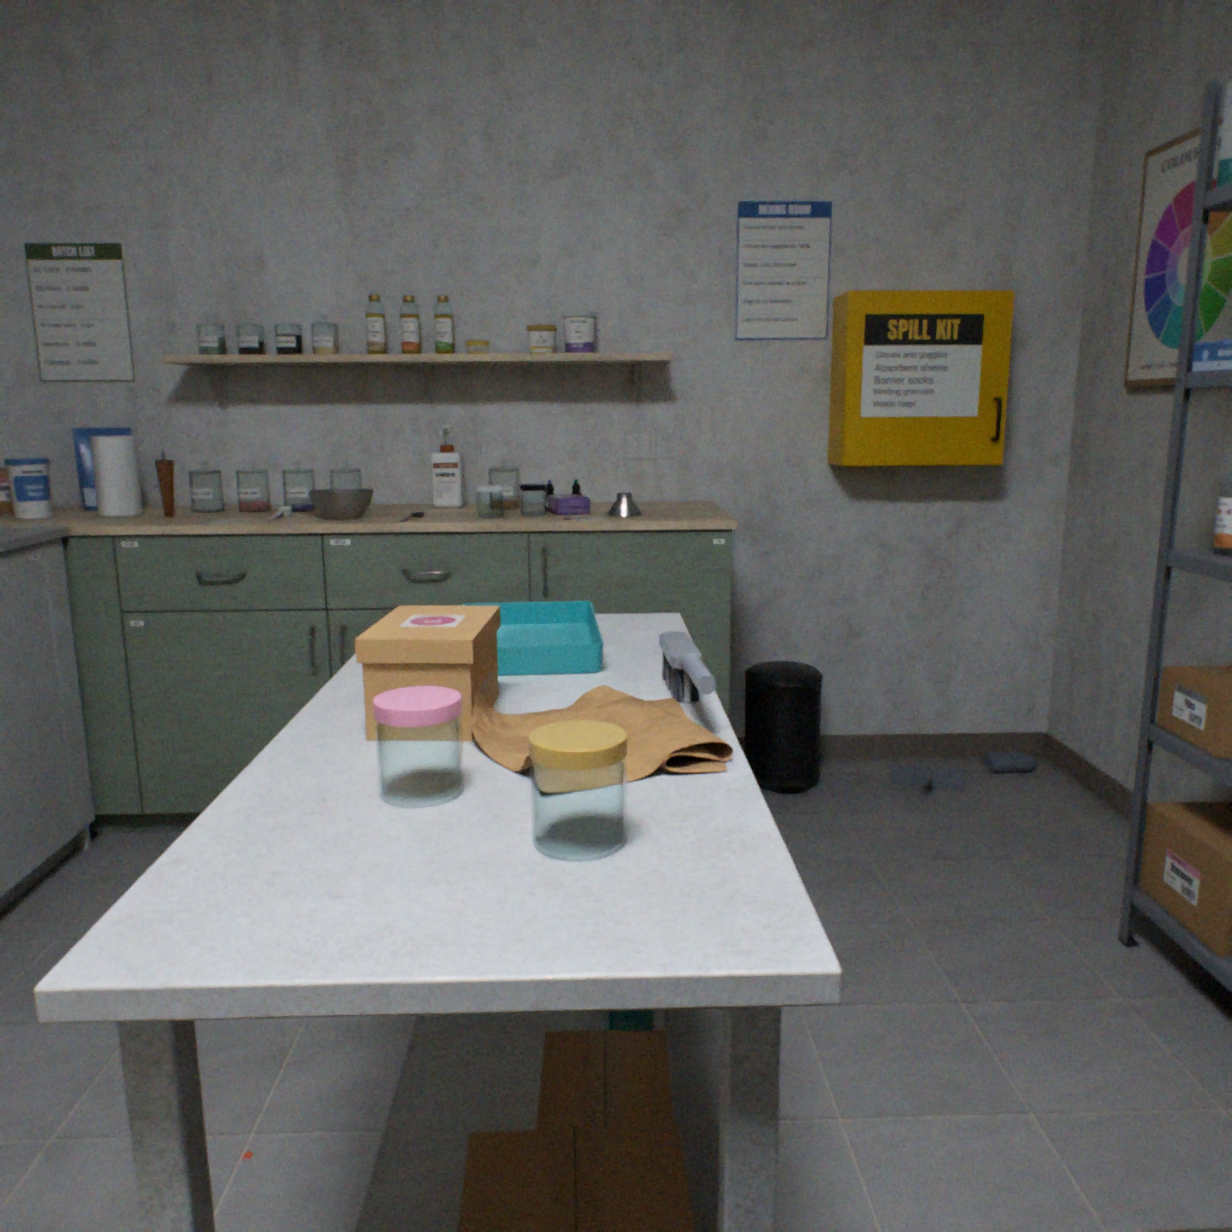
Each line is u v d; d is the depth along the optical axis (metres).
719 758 0.961
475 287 3.169
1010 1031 1.968
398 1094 1.419
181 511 3.069
